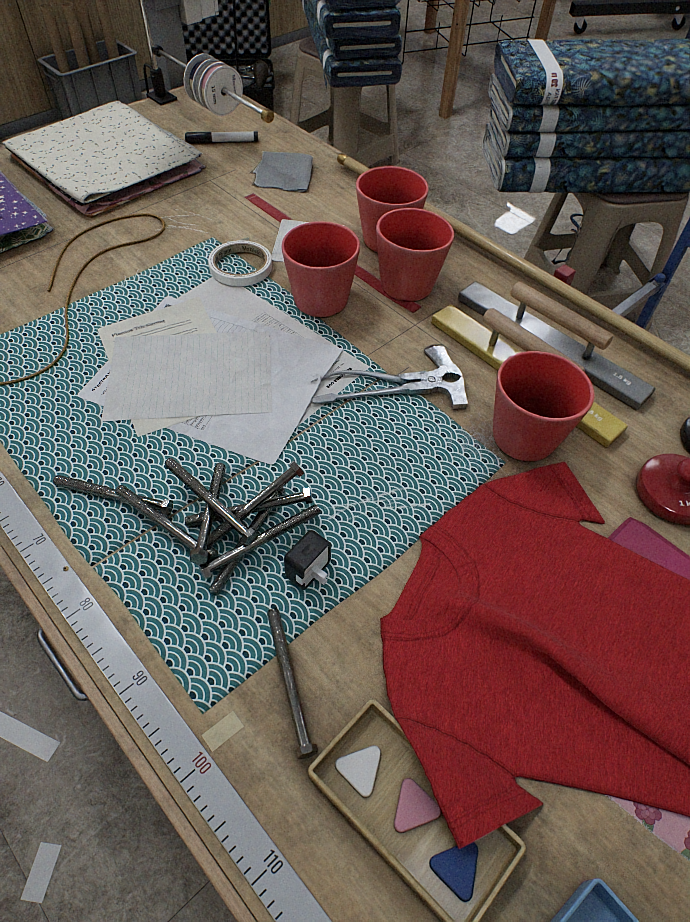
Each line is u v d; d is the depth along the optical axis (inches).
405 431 31.24
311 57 90.22
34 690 53.92
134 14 110.53
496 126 68.40
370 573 26.60
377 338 35.20
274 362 33.78
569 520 28.26
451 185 103.23
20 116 107.98
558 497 28.98
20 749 51.15
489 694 23.58
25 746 51.27
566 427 27.54
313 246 35.99
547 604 25.71
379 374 33.03
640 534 28.00
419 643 24.71
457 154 109.19
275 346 34.51
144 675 23.78
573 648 24.34
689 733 22.25
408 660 24.29
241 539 25.85
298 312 36.28
